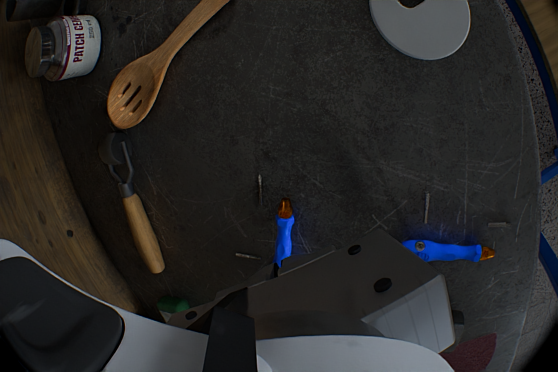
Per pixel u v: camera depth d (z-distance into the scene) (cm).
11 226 27.4
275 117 25.0
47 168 36.0
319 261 12.8
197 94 26.8
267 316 6.9
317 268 12.2
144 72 26.9
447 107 19.8
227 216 30.2
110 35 28.3
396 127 21.8
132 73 27.3
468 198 21.2
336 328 6.3
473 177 20.6
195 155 29.1
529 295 20.8
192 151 29.1
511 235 20.4
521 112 17.2
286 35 22.4
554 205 84.0
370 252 11.3
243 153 27.2
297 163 25.7
